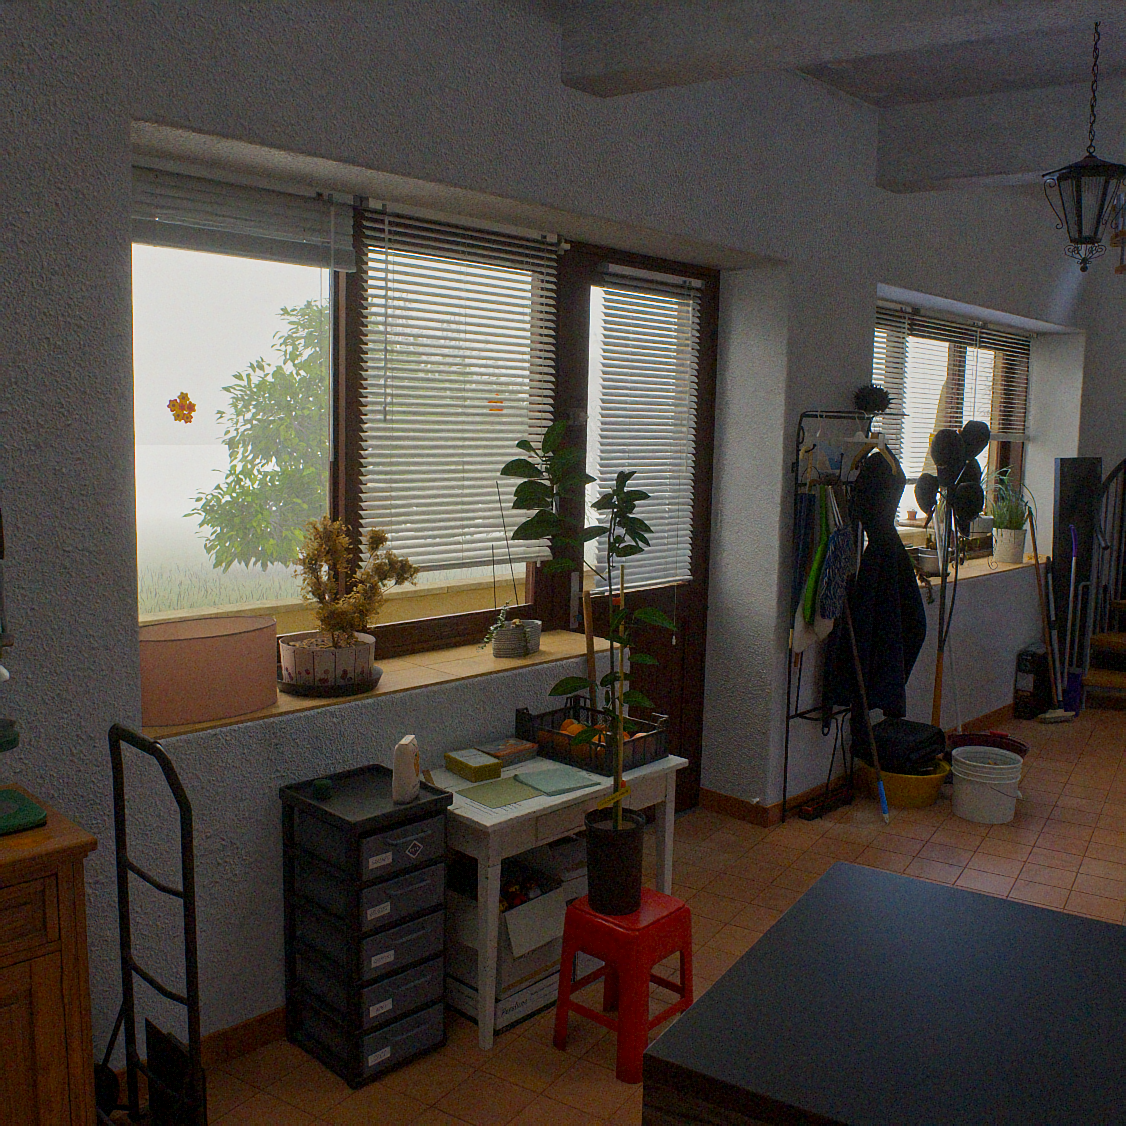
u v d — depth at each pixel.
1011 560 6.727
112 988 2.658
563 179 3.492
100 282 2.473
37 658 2.455
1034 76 4.326
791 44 3.024
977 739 5.432
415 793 2.914
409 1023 2.889
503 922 3.041
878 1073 1.113
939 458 5.198
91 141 2.423
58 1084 2.133
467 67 3.168
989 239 5.801
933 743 5.181
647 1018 2.872
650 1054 1.143
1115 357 7.432
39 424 2.408
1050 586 6.792
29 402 2.387
